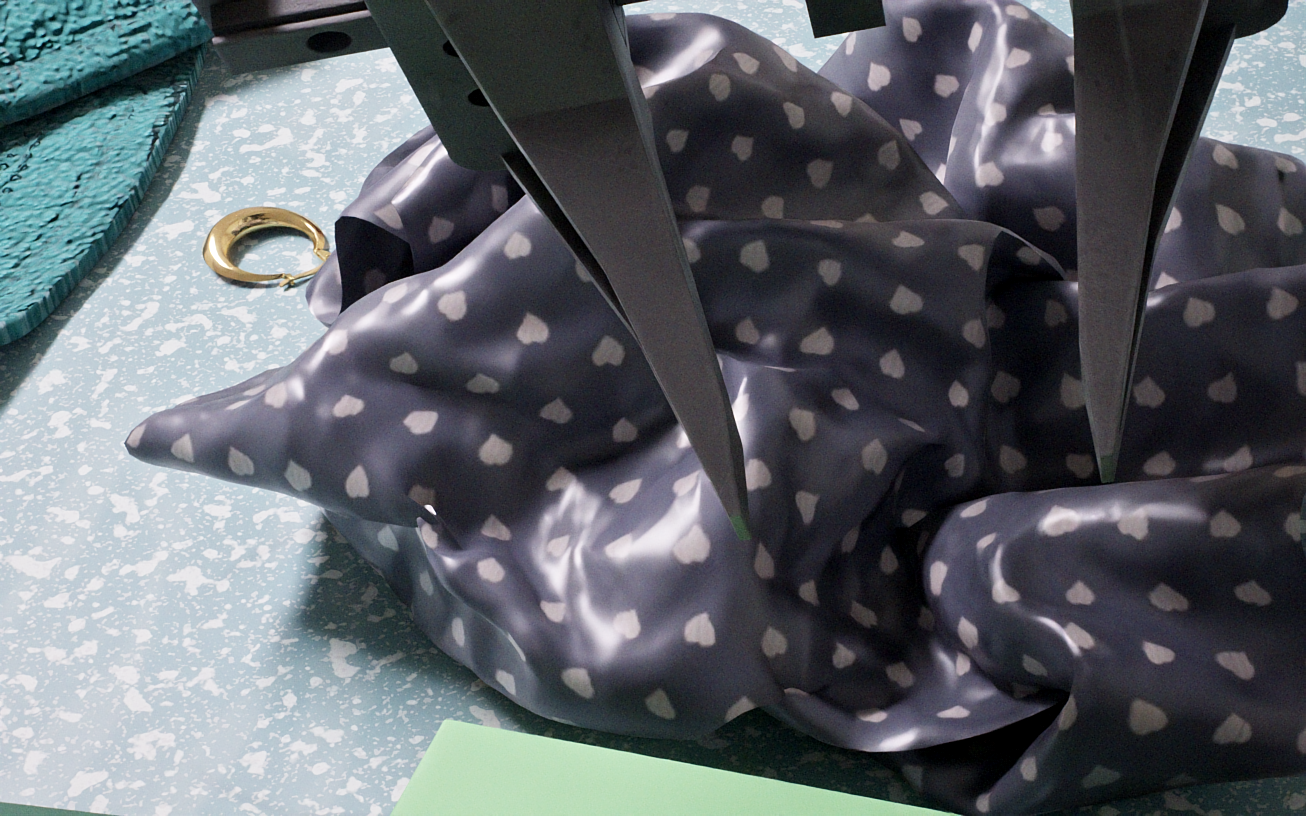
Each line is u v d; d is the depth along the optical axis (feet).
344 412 1.497
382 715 1.549
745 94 1.597
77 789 1.522
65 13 2.075
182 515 1.701
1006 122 1.733
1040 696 1.415
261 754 1.532
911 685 1.462
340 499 1.497
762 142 1.614
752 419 1.467
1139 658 1.374
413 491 1.480
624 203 1.181
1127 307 1.145
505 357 1.497
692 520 1.445
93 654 1.608
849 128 1.650
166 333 1.854
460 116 1.299
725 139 1.596
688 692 1.420
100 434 1.772
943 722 1.424
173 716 1.561
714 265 1.533
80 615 1.636
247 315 1.864
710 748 1.508
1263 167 1.707
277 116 2.063
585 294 1.506
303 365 1.520
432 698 1.556
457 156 1.336
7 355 1.848
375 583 1.637
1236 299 1.515
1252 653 1.396
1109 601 1.410
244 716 1.557
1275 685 1.385
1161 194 1.243
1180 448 1.535
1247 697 1.374
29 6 2.076
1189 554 1.386
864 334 1.533
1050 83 1.747
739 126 1.601
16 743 1.554
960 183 1.736
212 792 1.512
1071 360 1.547
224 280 1.899
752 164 1.613
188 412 1.558
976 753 1.442
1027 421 1.564
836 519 1.475
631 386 1.512
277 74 2.111
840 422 1.487
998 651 1.408
